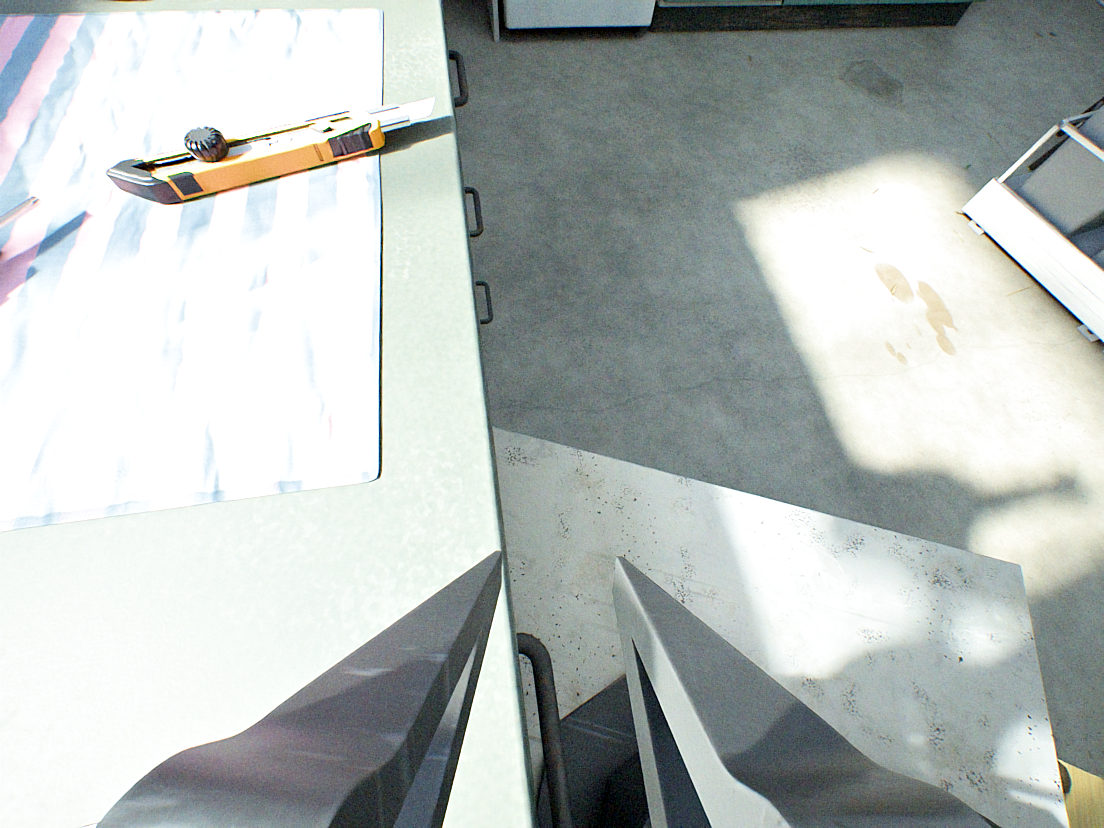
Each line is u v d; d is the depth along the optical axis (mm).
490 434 211
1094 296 1203
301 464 196
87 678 160
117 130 281
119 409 202
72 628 166
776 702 65
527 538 354
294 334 224
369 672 66
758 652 329
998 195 1321
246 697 161
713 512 372
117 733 154
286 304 232
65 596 171
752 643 331
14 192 254
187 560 179
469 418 212
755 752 56
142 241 244
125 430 198
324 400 210
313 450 199
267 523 186
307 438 202
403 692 63
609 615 334
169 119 288
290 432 202
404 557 184
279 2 356
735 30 1852
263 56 322
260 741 52
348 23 347
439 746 78
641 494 375
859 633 338
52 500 184
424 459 202
